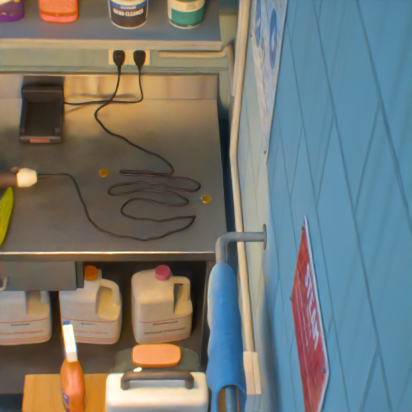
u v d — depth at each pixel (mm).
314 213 1654
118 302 3280
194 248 2756
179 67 3091
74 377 2626
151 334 3320
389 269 1164
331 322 1511
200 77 3096
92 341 3342
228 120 3223
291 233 1901
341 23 1438
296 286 1806
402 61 1108
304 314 1720
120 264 3583
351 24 1371
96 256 2742
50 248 2735
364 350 1293
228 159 3222
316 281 1636
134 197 2872
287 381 1955
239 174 2873
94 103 3125
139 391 2463
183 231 2795
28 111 3044
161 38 2740
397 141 1128
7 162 2941
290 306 1915
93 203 2850
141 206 2850
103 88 3111
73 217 2812
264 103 2262
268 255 2236
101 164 2952
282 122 2020
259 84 2356
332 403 1506
